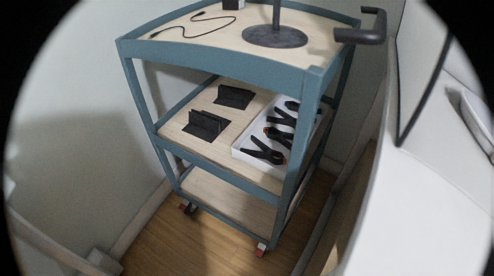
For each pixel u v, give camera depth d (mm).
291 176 412
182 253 903
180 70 757
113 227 778
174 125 654
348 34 207
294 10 500
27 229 290
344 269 155
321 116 673
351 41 212
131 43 341
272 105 683
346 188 811
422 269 144
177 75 757
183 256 896
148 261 874
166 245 919
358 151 761
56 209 486
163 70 682
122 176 735
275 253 911
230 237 947
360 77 674
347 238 531
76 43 337
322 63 308
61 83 360
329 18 478
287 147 595
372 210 177
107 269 717
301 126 312
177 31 398
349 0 470
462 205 176
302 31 369
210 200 859
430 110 263
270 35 336
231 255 905
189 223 978
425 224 167
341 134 918
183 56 316
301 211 1013
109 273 656
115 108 579
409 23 269
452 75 389
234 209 841
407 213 174
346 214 567
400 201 181
